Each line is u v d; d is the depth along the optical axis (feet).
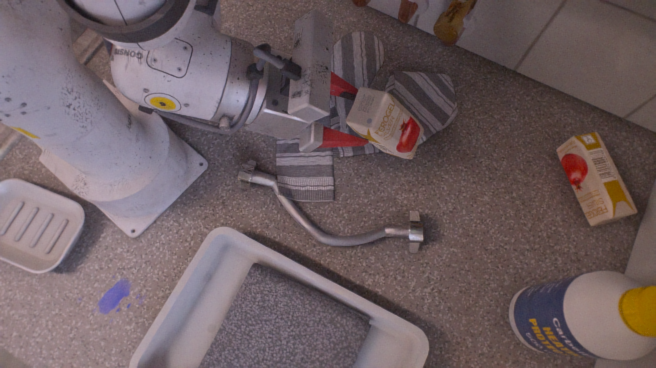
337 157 1.853
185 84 1.138
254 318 1.572
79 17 0.835
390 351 1.587
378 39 2.055
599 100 1.887
